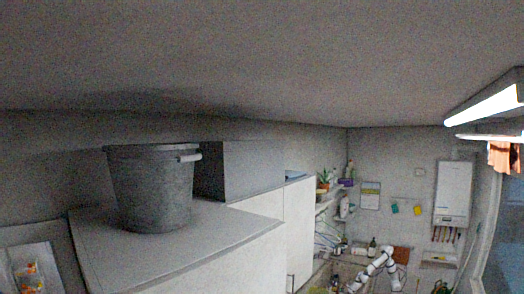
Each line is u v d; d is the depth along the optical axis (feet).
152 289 0.923
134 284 0.913
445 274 6.306
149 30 0.680
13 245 1.315
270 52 0.991
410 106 2.607
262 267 1.631
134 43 0.763
